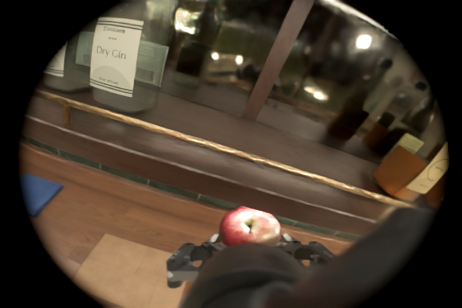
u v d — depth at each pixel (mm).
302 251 178
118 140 178
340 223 197
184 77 339
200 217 551
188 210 538
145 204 547
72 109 201
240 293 72
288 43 286
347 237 568
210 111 344
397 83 295
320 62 298
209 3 262
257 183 187
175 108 303
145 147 182
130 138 187
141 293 348
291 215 196
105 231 446
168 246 470
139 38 166
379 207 221
